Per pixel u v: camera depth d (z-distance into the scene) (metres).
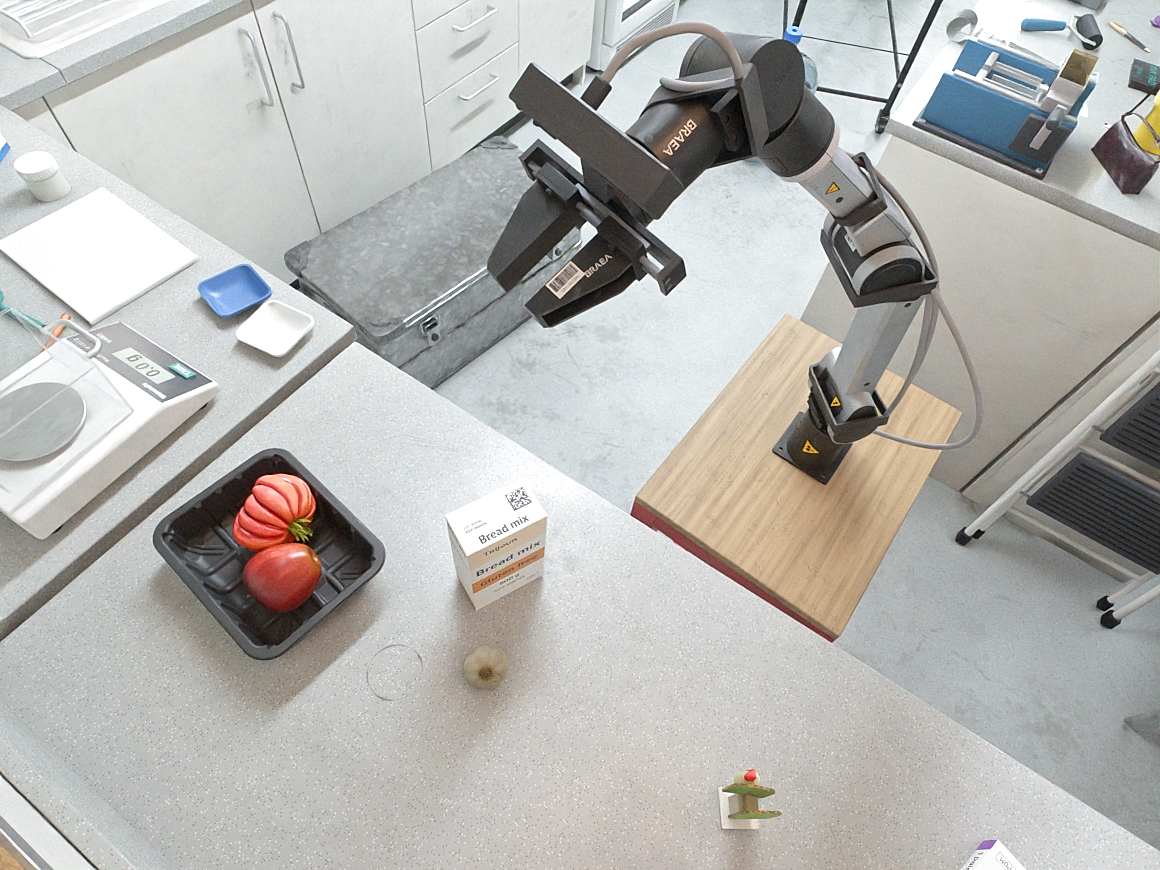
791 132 0.512
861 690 0.821
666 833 0.725
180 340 1.007
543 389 2.152
